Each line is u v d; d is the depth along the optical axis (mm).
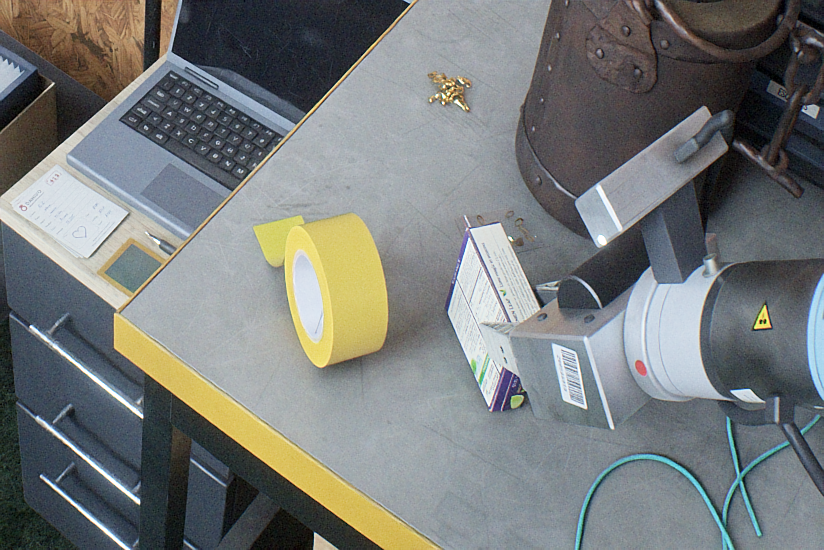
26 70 1542
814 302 486
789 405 505
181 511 1003
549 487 729
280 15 1392
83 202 1346
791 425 504
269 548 1541
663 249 584
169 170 1366
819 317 480
